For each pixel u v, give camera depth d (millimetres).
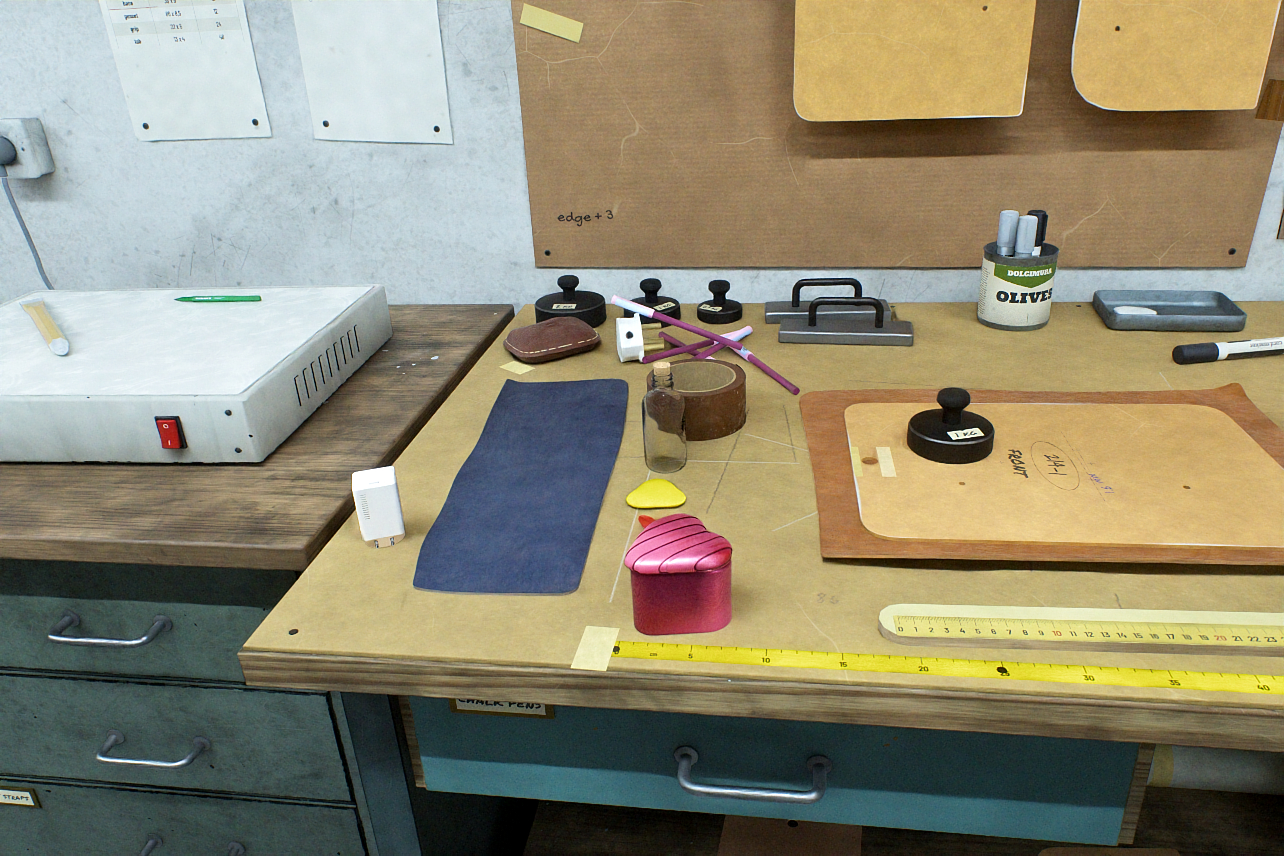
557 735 697
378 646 650
